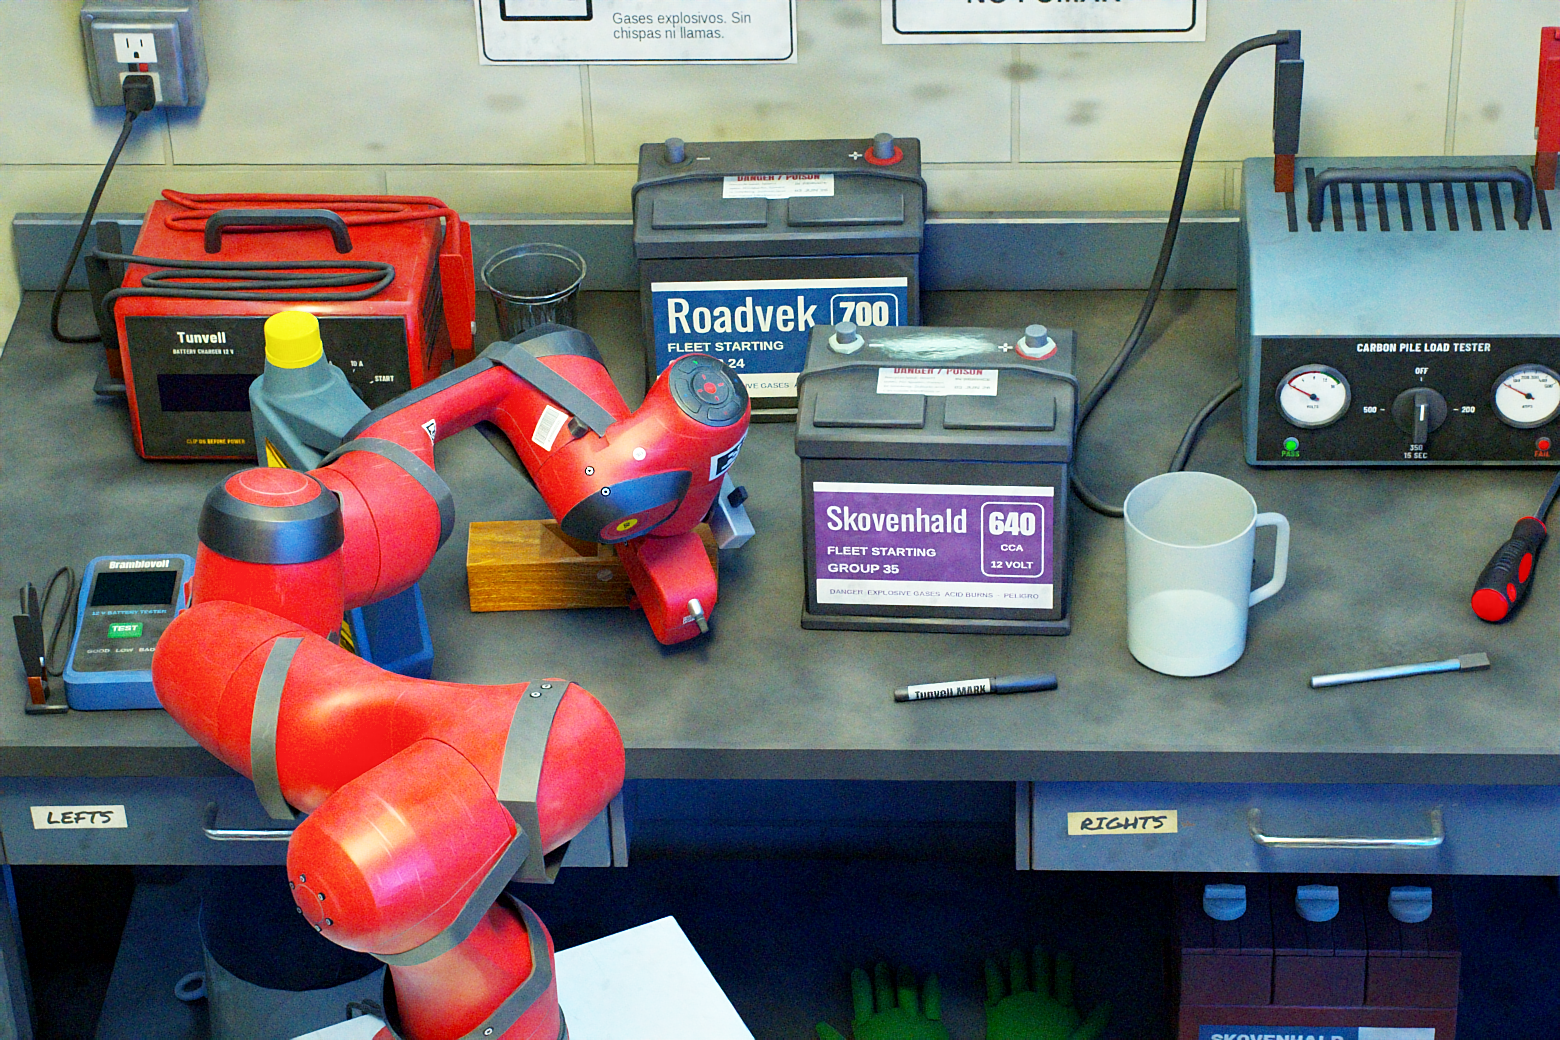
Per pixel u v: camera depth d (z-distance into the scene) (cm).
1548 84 357.9
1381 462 364.2
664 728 338.8
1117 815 342.3
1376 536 357.6
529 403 325.4
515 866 269.1
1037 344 345.6
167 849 349.7
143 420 368.6
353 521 305.7
